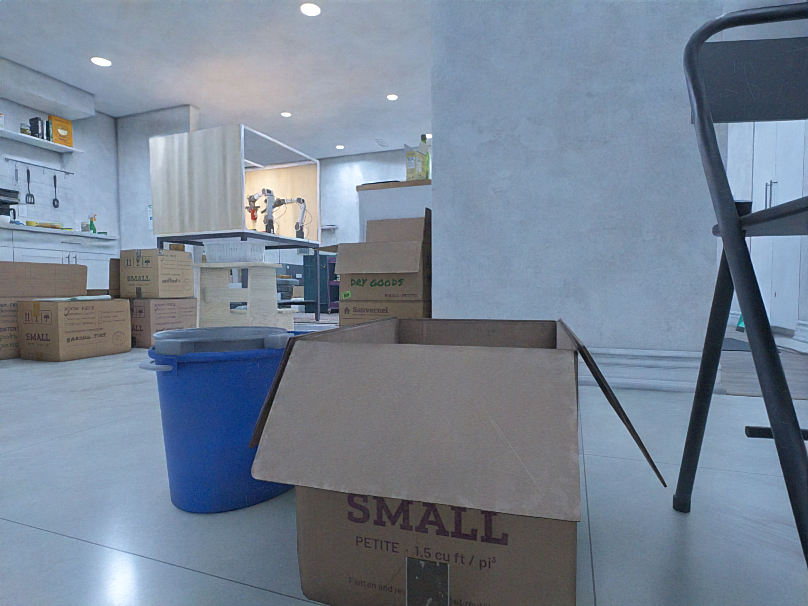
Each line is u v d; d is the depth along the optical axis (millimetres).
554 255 1724
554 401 403
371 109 4999
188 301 3035
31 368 2106
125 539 661
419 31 3485
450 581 475
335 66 4028
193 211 4091
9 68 3900
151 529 689
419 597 486
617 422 1224
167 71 4107
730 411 1327
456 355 452
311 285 6617
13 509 753
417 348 467
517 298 1778
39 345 2312
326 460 418
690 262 1571
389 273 1975
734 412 1316
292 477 416
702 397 663
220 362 709
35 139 4244
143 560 610
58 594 543
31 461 964
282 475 420
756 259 3731
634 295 1636
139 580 568
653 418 1260
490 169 1792
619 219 1642
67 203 4713
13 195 3954
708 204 1545
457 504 372
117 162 5235
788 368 2021
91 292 2893
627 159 1624
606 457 972
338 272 2000
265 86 4420
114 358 2400
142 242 5157
